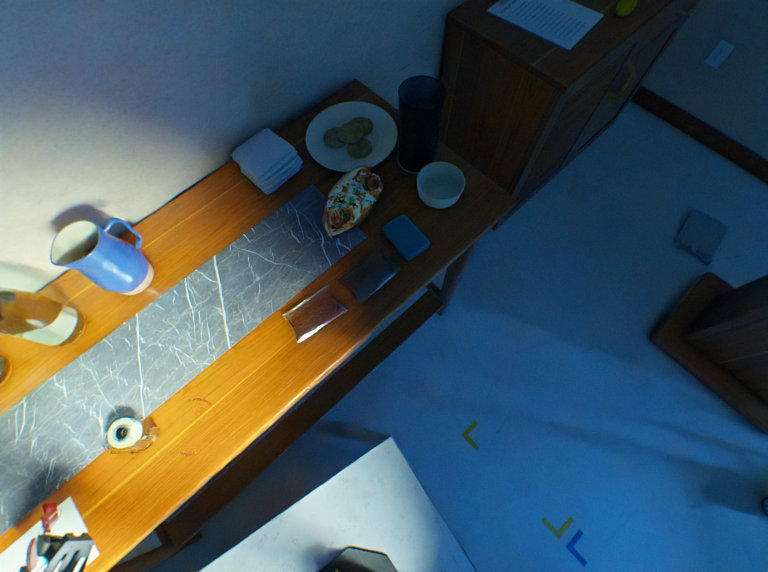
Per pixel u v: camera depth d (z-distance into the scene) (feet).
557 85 3.305
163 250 2.827
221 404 2.371
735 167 6.316
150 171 2.752
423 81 2.559
